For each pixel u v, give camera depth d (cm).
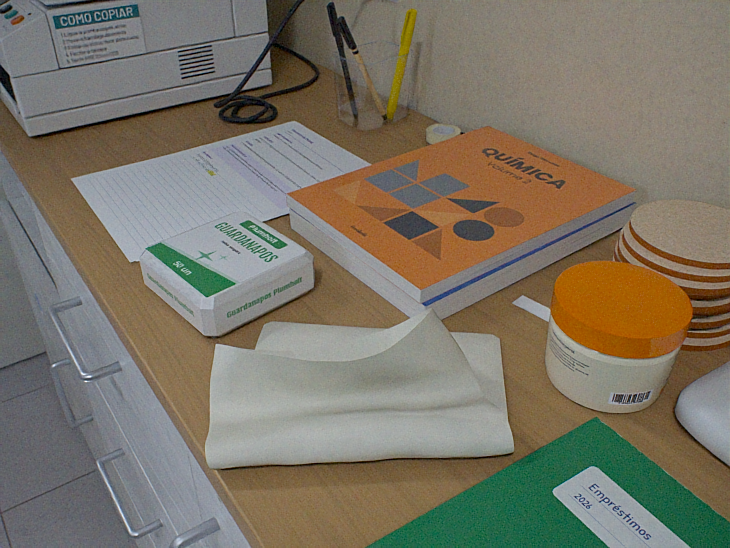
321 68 112.7
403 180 70.6
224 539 50.4
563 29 73.5
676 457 45.6
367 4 100.6
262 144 87.2
